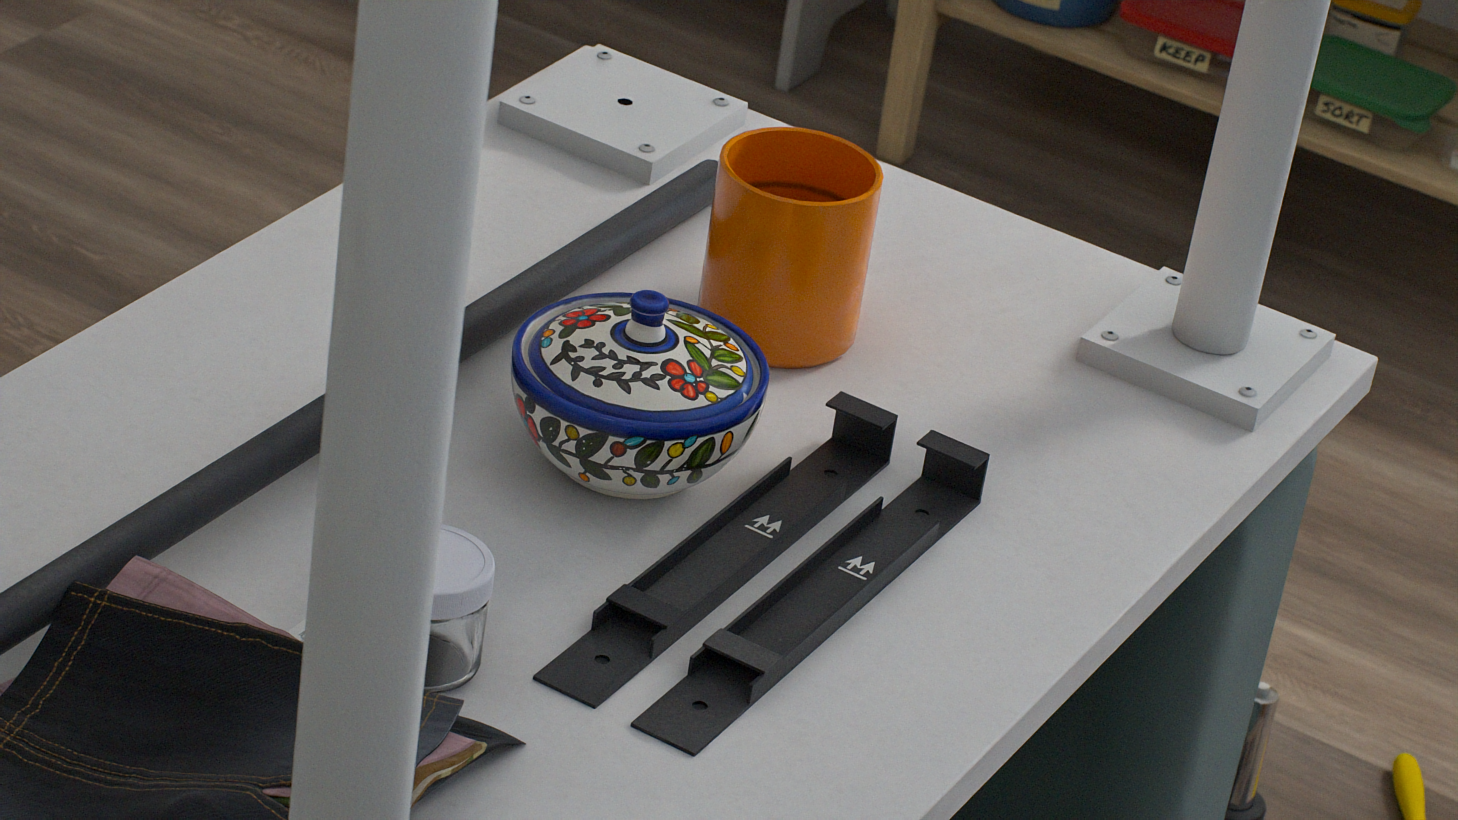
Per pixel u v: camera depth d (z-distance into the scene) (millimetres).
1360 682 3184
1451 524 3436
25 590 1472
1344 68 3701
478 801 1448
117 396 1671
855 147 1782
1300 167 4056
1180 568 1684
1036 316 1855
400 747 1145
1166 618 1832
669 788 1473
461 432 1685
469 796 1450
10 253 3508
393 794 1154
